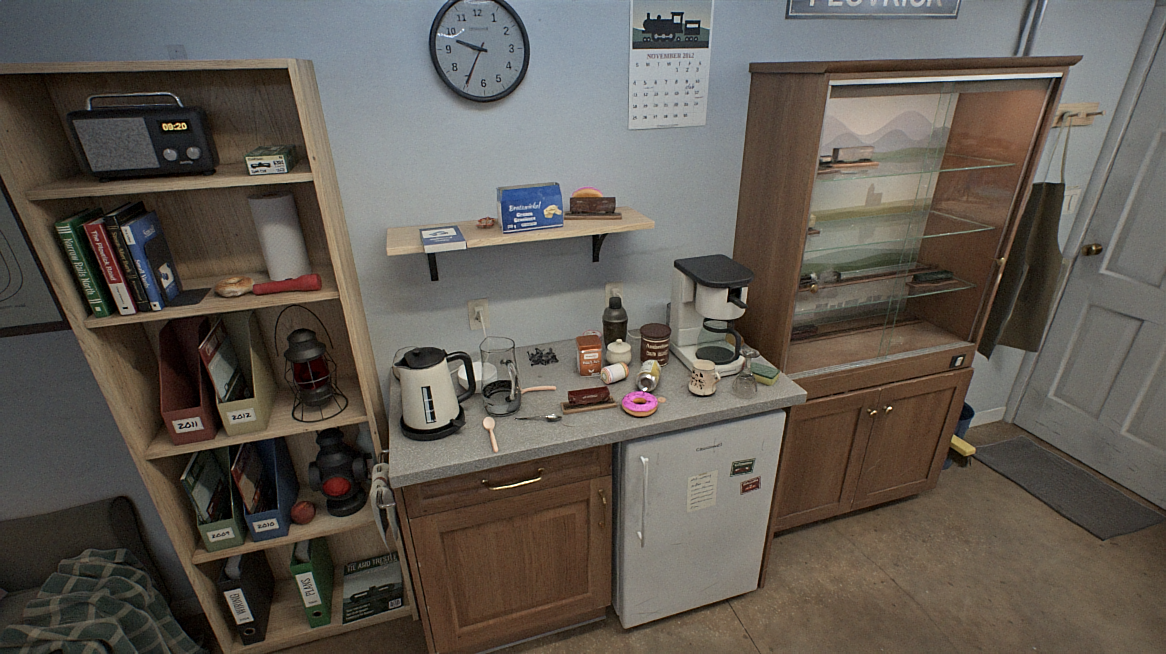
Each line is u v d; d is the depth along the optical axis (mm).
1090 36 2204
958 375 2224
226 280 1483
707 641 1947
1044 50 2167
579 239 1924
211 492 1745
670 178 1930
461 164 1708
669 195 1955
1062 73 1780
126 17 1343
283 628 1932
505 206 1594
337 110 1552
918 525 2410
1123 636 1933
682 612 2052
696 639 1954
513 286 1925
